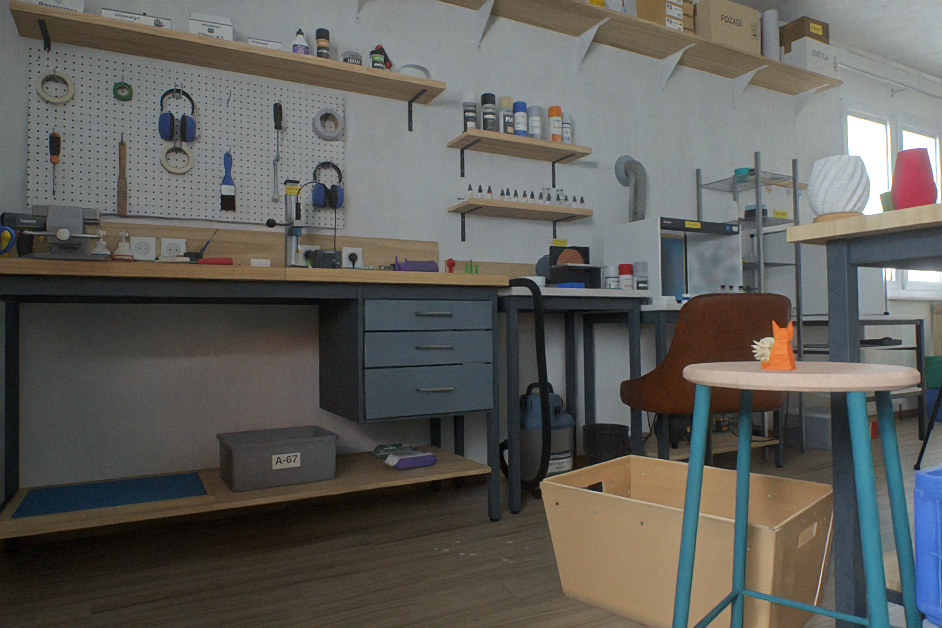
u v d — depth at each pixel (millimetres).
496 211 2849
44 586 1716
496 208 2778
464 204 2697
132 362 2226
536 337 2277
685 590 913
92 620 1510
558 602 1588
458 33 2903
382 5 2726
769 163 3953
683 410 2049
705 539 1313
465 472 2213
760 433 3816
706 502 1748
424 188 2796
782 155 4019
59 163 2117
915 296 4464
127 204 2212
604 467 1830
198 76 2337
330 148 2572
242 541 2082
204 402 2336
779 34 3927
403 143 2754
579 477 1743
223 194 2340
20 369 2067
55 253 1595
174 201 2286
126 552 1984
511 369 2363
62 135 2123
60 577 1780
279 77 2479
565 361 3087
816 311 3414
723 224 2994
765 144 3940
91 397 2162
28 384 2076
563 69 3190
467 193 2722
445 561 1882
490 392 2244
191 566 1861
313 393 2532
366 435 2633
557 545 1614
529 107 2944
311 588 1694
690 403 2034
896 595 1142
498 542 2044
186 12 2345
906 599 939
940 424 4252
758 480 1655
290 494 1922
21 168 2084
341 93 2626
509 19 3042
